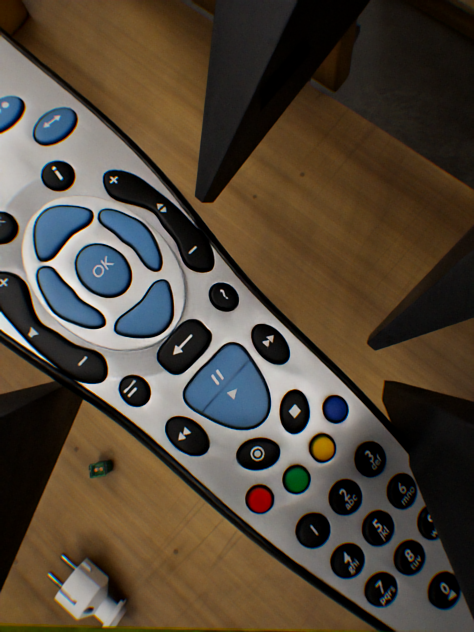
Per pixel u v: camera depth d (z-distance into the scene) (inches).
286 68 3.12
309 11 2.82
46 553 14.57
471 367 13.75
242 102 3.10
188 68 16.70
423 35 54.11
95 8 17.69
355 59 54.79
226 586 13.69
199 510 14.15
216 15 2.92
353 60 54.81
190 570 13.90
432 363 13.92
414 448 3.59
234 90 3.09
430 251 14.46
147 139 16.46
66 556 13.72
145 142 16.45
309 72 3.54
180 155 16.18
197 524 14.09
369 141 15.32
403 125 52.66
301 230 15.14
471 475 2.73
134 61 17.06
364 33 55.18
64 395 3.87
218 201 15.70
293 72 3.26
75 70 17.35
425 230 14.59
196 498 14.22
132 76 16.96
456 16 52.04
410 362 14.01
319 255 14.93
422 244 14.53
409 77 53.50
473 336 13.88
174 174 16.09
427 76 53.22
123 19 17.43
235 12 2.84
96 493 14.67
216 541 13.94
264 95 3.15
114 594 14.09
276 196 15.45
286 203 15.36
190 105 16.44
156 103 16.64
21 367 15.71
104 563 14.28
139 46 17.13
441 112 52.30
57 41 17.68
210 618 13.61
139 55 17.07
